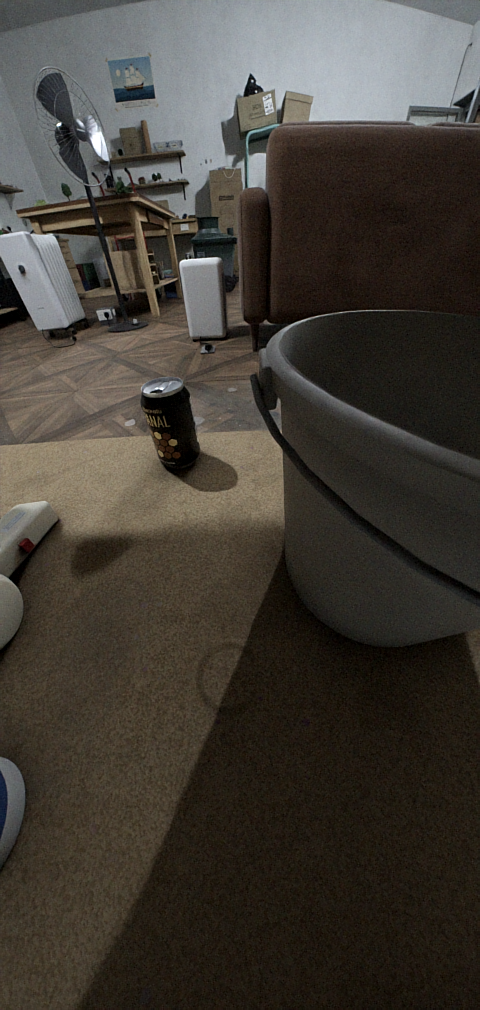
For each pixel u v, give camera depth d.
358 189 0.784
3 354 1.616
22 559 0.265
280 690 0.192
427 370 0.209
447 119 2.863
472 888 0.116
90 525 0.316
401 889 0.119
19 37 2.394
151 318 2.071
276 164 0.749
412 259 0.925
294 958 0.105
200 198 3.544
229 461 0.393
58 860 0.130
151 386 0.322
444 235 0.863
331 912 0.115
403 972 0.100
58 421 0.851
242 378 1.016
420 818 0.137
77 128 1.097
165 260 4.128
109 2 2.236
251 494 0.343
